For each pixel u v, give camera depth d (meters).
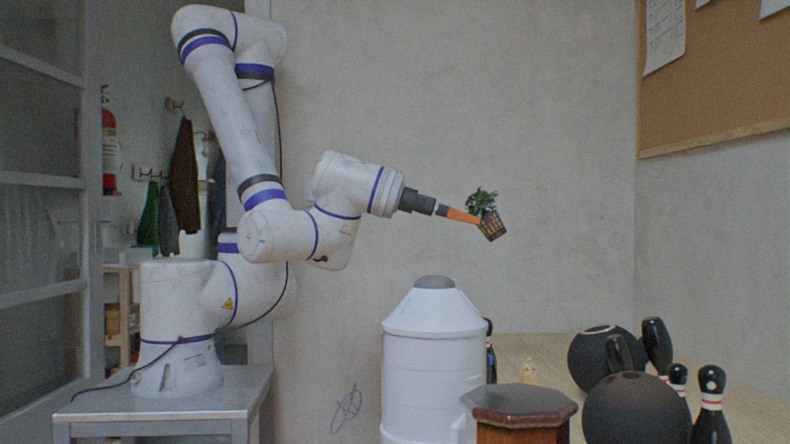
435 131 1.772
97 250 2.673
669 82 1.544
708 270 1.383
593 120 1.780
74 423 1.263
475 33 1.769
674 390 0.801
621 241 1.788
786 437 0.940
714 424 0.743
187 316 1.398
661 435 0.756
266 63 1.551
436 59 1.768
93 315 2.650
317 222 1.268
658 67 1.586
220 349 4.347
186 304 1.397
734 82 1.261
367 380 1.781
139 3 3.642
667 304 1.581
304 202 1.759
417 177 1.773
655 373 1.317
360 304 1.777
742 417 1.032
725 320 1.316
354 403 1.782
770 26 1.145
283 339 1.774
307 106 1.763
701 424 0.751
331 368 1.778
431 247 1.778
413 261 1.777
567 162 1.781
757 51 1.184
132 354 3.204
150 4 3.818
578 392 1.179
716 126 1.329
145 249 3.013
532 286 1.786
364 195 1.261
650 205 1.678
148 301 1.396
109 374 2.839
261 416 1.645
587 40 1.776
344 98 1.765
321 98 1.764
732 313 1.290
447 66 1.769
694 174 1.443
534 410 0.693
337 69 1.763
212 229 5.111
